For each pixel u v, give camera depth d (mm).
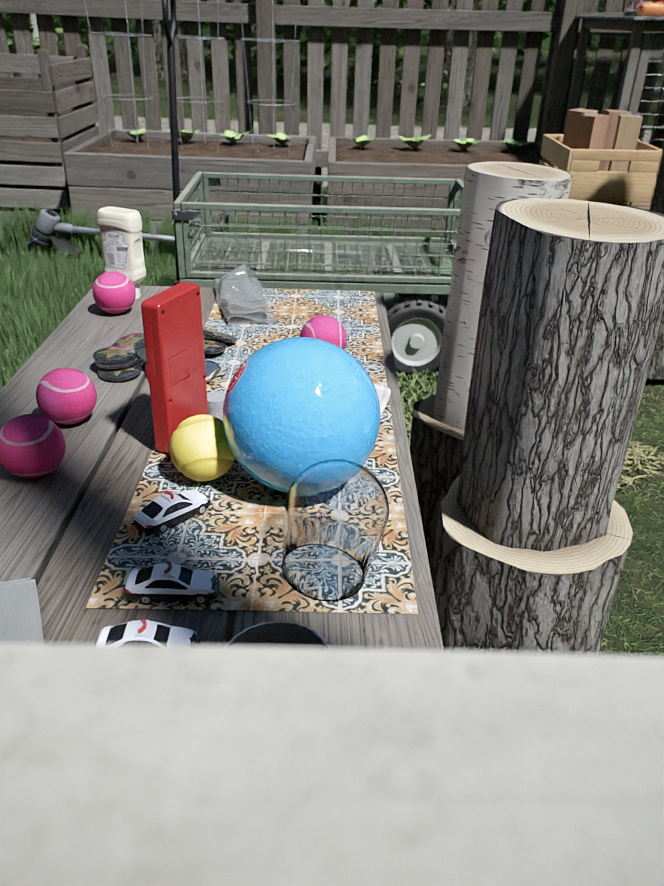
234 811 127
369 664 156
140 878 117
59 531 731
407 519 757
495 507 974
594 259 787
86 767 134
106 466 830
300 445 701
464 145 3928
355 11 3869
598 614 1021
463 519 1039
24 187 3634
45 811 126
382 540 725
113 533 725
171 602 641
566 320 821
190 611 633
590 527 990
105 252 1273
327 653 158
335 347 748
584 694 151
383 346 1153
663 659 160
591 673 156
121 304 1214
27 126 3487
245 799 129
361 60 4010
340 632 617
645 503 1872
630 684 154
